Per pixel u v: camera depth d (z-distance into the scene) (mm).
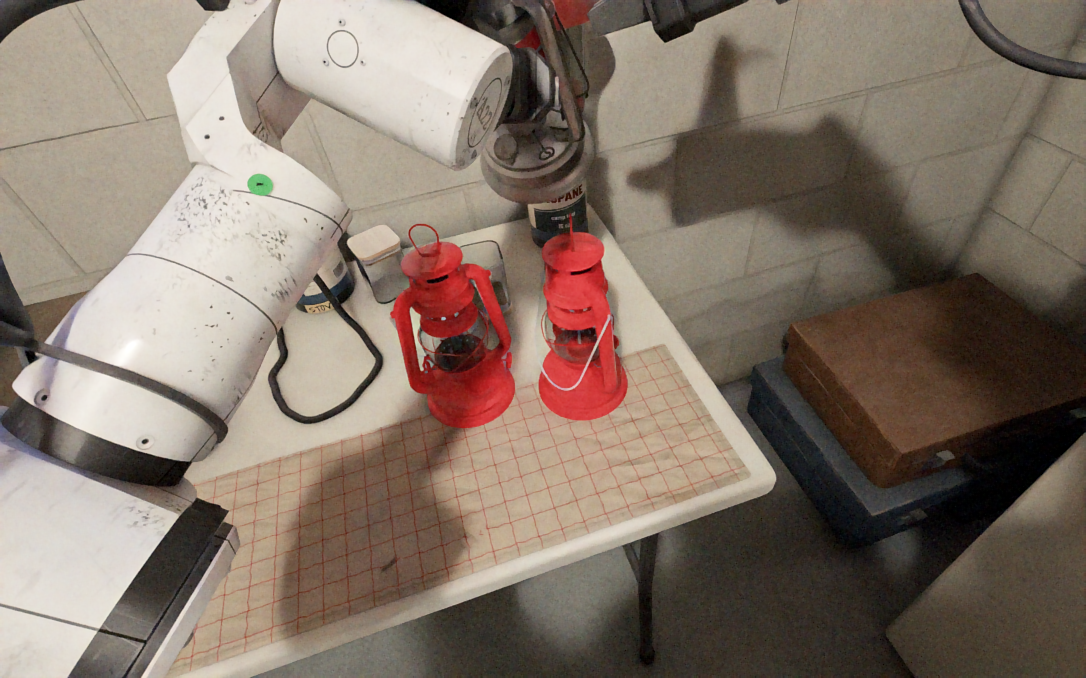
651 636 1068
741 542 1299
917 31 1033
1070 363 1177
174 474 227
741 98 1014
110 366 198
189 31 707
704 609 1204
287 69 268
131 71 716
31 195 774
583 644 1176
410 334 611
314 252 250
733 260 1292
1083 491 643
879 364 1218
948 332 1265
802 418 1313
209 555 196
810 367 1292
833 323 1315
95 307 209
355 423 712
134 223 840
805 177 1189
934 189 1341
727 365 1570
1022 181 1345
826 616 1174
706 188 1127
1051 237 1316
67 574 170
